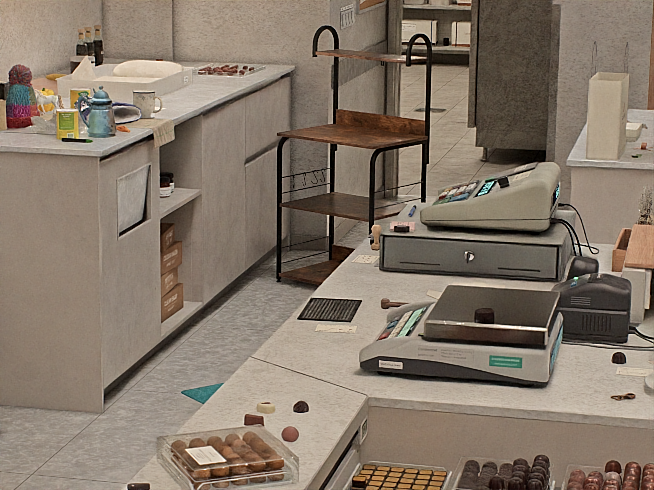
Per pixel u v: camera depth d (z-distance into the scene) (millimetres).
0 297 5706
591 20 7727
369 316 3620
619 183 5436
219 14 8114
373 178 7144
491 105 10787
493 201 3985
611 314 3422
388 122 7537
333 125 7690
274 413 2958
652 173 5405
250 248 7514
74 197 5568
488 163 10845
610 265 4131
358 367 3242
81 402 5723
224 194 7043
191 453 2612
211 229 6884
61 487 5019
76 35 7897
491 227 4001
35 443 5403
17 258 5661
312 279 7474
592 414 2983
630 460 2985
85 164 5534
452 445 3054
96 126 5759
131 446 5387
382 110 9490
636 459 2982
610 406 3022
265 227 7757
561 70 7806
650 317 3643
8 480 5071
